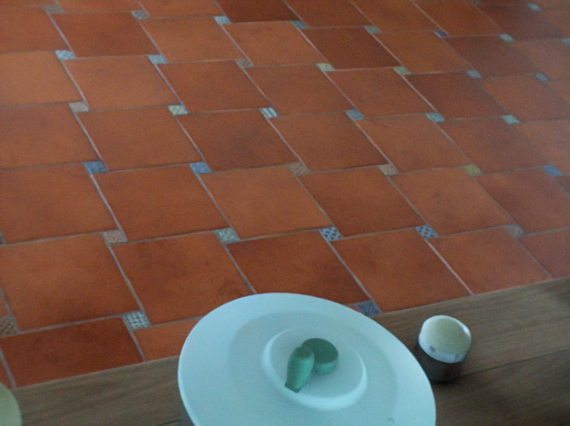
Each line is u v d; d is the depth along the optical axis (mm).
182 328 2584
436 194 3340
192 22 3904
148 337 2532
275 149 3334
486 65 4189
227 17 4005
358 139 3502
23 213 2796
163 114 3347
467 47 4284
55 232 2764
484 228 3250
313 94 3676
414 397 1014
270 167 3246
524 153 3686
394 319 1354
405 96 3821
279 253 2912
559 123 3931
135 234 2833
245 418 939
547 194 3498
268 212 3054
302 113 3554
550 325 1419
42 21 3650
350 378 984
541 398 1297
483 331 1376
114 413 1122
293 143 3387
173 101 3425
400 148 3517
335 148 3422
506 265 3116
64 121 3188
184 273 2751
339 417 957
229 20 3989
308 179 3241
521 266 3130
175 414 1141
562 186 3564
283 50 3890
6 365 2360
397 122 3655
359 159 3402
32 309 2518
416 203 3272
